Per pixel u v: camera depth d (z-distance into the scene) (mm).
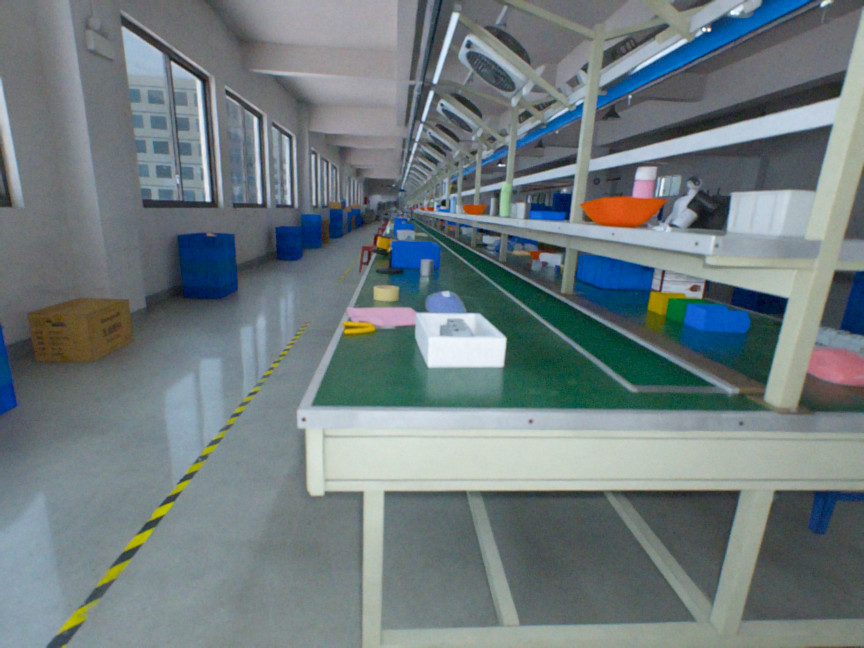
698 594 1189
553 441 890
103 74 3550
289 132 10786
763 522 998
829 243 844
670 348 1292
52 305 3395
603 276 2376
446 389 952
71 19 3203
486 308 1776
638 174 1658
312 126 11696
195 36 5658
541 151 16538
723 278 1089
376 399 887
